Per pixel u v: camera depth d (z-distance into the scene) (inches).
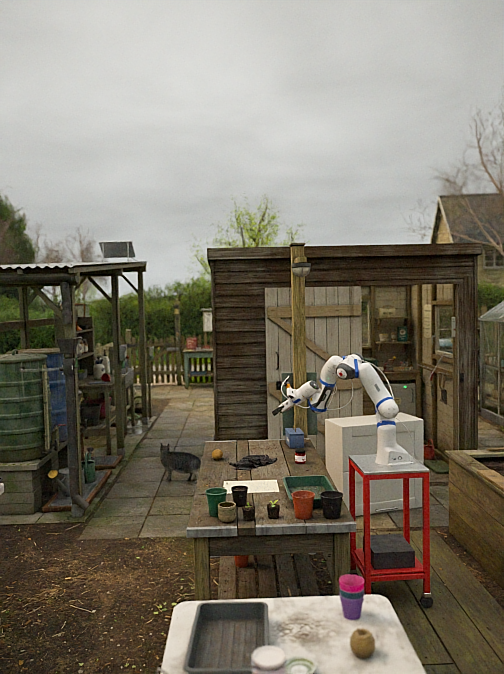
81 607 140.82
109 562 164.90
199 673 64.65
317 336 220.93
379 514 196.66
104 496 222.05
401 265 224.86
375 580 135.25
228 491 124.86
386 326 309.86
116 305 272.21
